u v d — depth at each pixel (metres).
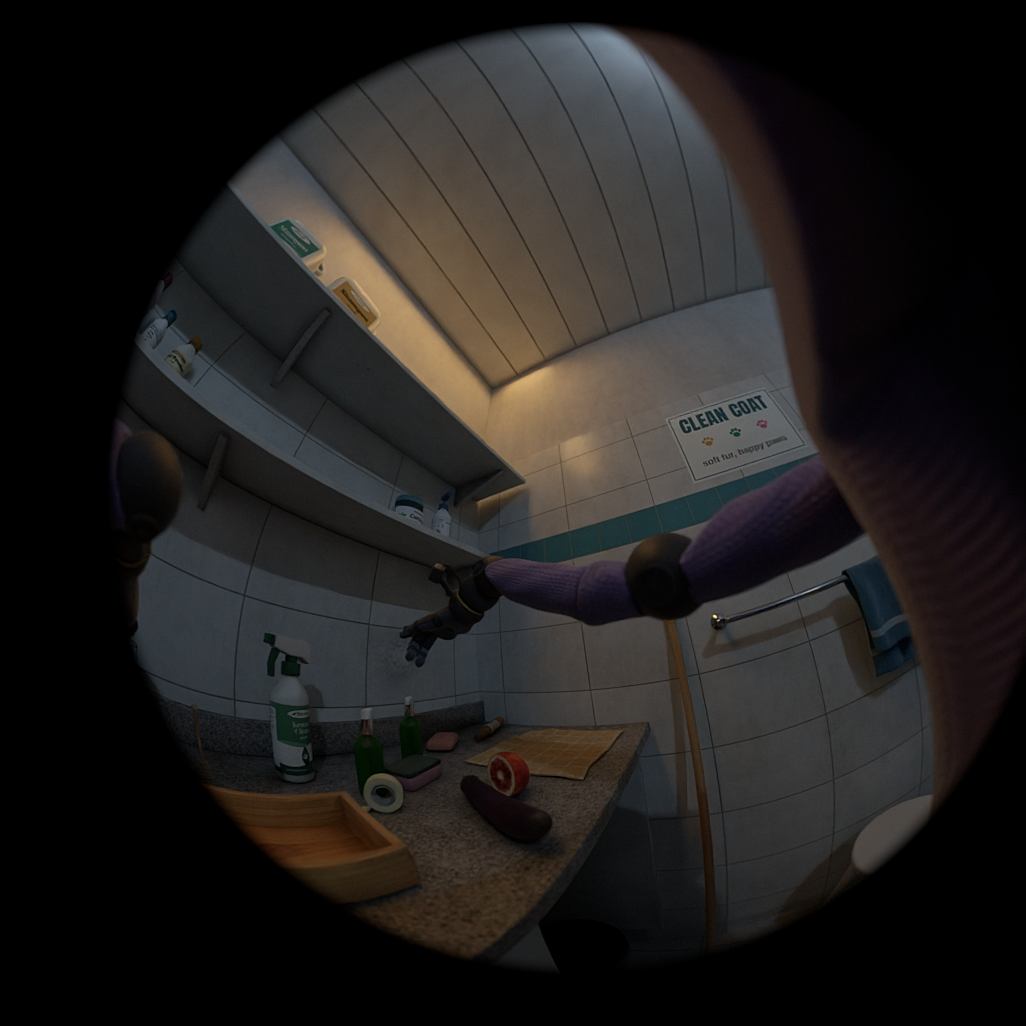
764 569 0.185
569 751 0.423
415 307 0.982
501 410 1.404
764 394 0.826
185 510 0.174
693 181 0.661
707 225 0.839
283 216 0.277
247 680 0.205
